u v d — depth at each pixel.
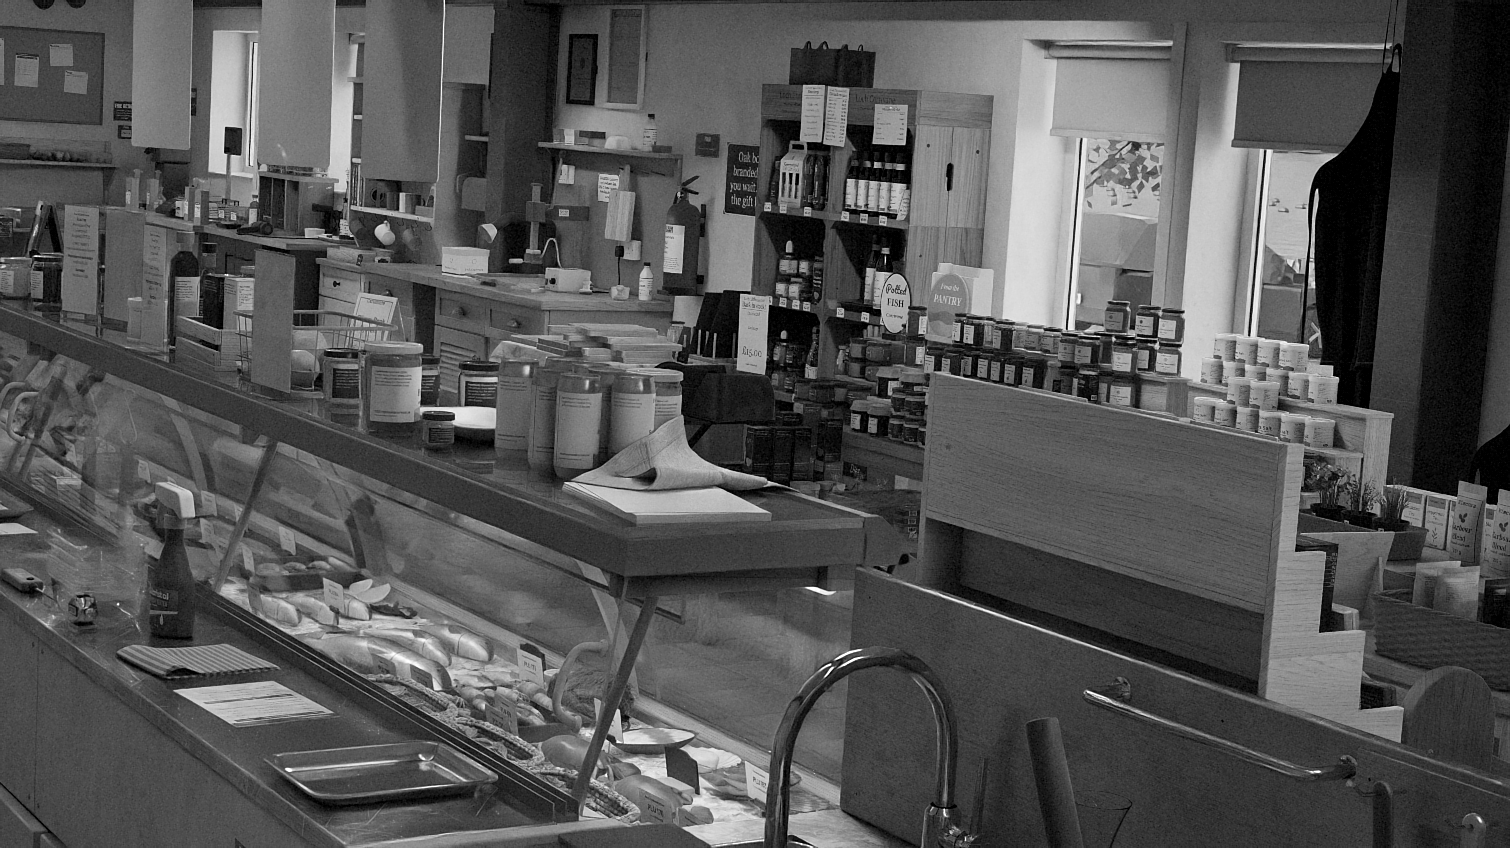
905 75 9.177
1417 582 5.553
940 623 2.792
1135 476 2.597
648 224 10.799
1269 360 6.811
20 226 15.465
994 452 2.804
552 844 2.763
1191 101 7.836
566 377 3.175
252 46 15.642
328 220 13.744
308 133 3.783
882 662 2.635
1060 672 2.610
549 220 11.442
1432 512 6.319
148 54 4.324
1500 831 2.101
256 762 3.022
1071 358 7.364
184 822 3.206
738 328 9.676
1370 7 7.188
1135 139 8.258
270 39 3.774
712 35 10.360
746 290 10.157
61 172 15.967
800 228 9.516
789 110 9.189
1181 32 7.871
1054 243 8.763
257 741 3.119
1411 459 6.698
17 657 3.875
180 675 3.430
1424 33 6.633
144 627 3.726
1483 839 2.079
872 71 9.158
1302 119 7.606
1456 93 6.707
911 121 8.526
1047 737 1.894
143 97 4.338
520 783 2.940
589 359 9.424
